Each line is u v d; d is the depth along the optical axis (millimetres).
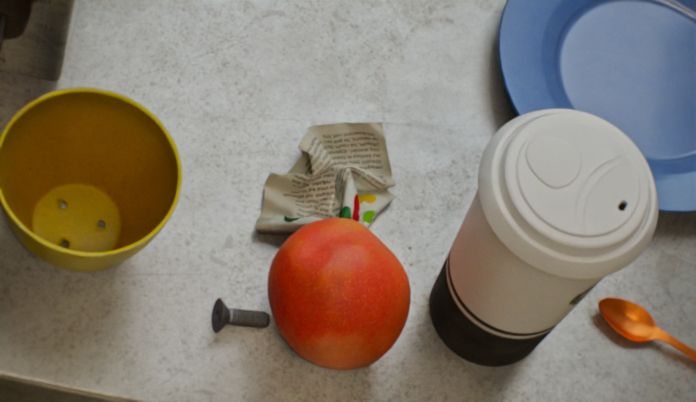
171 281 1152
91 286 1140
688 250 1234
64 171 1154
